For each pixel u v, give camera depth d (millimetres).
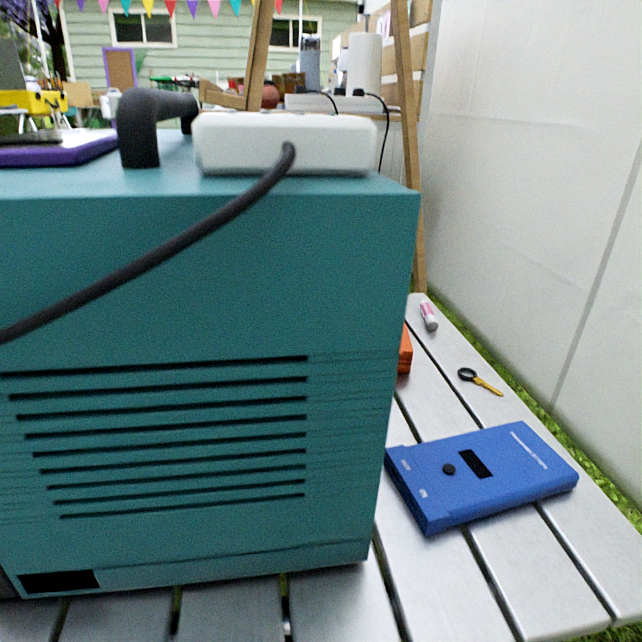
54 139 222
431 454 332
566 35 904
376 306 174
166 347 168
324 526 239
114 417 180
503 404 418
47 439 181
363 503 234
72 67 6792
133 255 149
